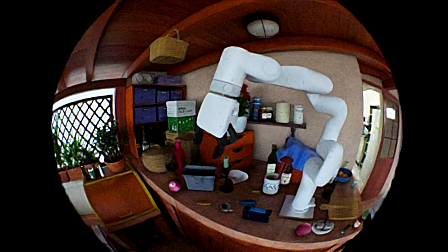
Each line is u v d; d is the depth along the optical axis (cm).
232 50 27.6
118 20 24.7
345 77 68.8
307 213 46.1
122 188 69.0
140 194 77.5
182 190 76.5
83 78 63.0
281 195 69.7
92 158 73.8
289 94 102.7
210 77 142.2
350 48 46.8
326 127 44.6
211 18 48.3
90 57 32.8
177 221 84.1
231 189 79.5
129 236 58.2
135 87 115.6
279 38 83.3
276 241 34.0
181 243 92.7
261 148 124.9
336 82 75.9
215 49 115.0
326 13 26.2
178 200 65.5
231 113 33.8
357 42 34.9
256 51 99.8
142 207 73.1
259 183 86.5
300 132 102.8
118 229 41.2
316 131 94.6
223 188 79.4
